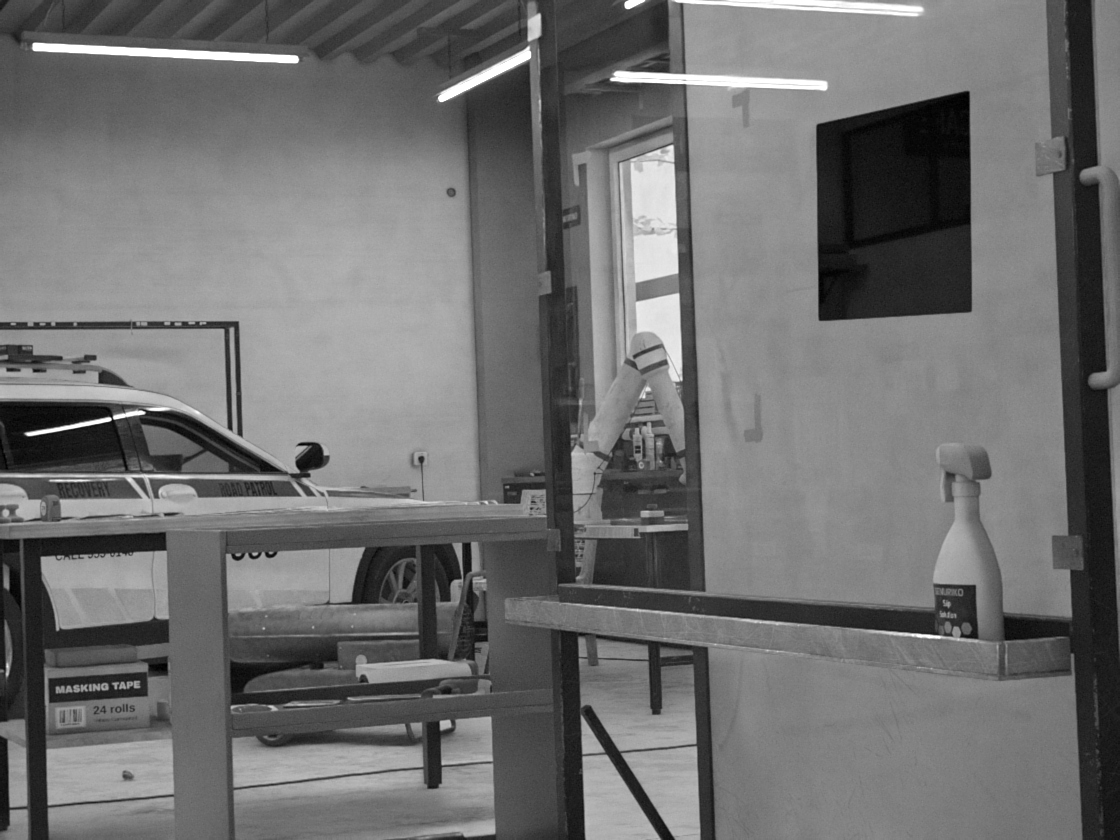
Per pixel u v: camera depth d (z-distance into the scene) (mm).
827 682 3797
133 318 13725
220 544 4027
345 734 8146
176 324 13395
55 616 8832
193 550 4207
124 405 9414
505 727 4598
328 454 9892
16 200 13467
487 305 14532
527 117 14703
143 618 9231
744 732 4078
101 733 5686
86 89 13667
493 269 14560
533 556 4439
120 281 13702
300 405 14135
